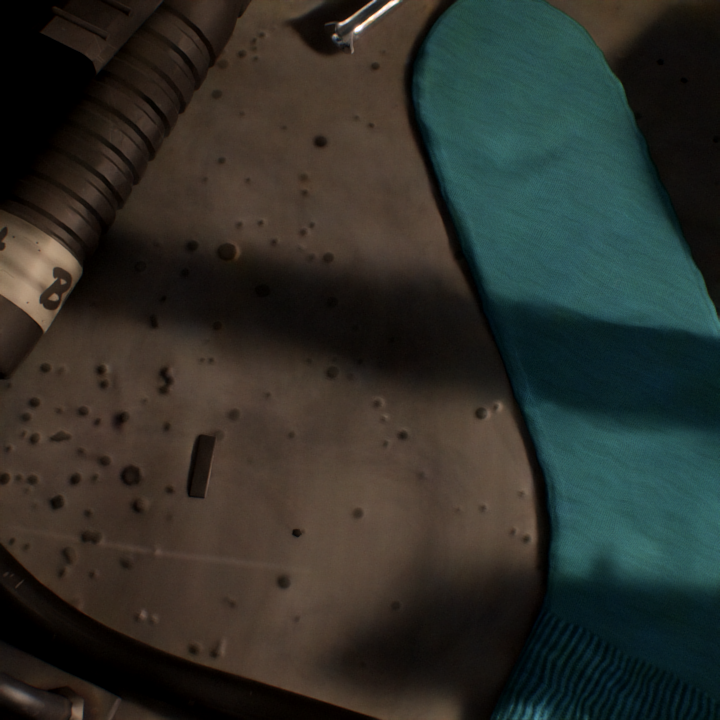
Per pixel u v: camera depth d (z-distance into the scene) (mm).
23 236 362
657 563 369
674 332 390
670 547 371
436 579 370
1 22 425
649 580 368
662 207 403
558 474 377
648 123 415
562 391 385
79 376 388
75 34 337
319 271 399
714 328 391
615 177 407
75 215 370
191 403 385
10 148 411
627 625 364
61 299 374
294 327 393
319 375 388
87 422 383
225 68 420
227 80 419
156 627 365
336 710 348
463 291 397
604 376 386
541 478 379
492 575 370
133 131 381
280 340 392
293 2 428
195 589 368
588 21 427
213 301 395
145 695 359
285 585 369
